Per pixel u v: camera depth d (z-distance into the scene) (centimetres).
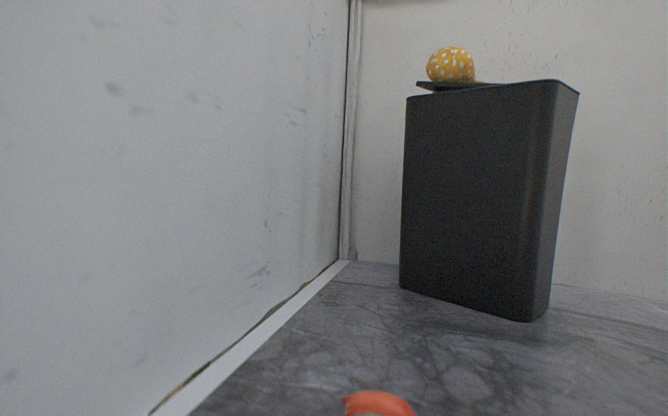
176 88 30.2
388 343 42.0
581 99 65.1
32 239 21.1
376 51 75.4
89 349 24.9
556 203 51.9
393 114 75.5
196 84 32.7
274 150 48.4
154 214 28.6
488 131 49.5
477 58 69.4
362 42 75.9
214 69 35.0
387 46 74.7
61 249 22.6
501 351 41.4
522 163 47.1
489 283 51.4
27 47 20.7
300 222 58.3
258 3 41.4
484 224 51.0
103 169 24.6
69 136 22.6
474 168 51.2
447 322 48.5
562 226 67.7
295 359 37.8
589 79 64.6
